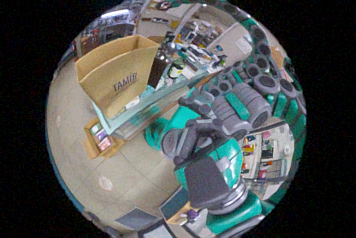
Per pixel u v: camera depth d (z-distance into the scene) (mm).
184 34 3018
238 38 547
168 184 1110
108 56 123
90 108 821
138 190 876
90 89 86
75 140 559
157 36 1112
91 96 100
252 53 151
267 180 335
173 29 1070
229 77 336
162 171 1140
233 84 359
